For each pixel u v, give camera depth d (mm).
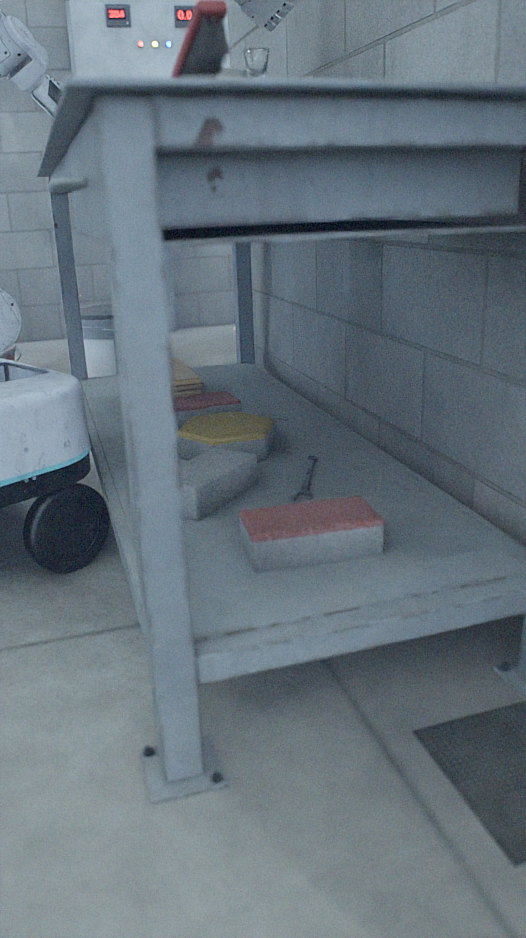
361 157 811
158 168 753
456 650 1174
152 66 3596
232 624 934
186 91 667
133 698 1090
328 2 1663
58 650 1215
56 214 2120
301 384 2212
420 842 821
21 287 3995
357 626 930
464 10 1176
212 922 736
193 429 1540
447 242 1333
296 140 716
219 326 4344
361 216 833
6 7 3543
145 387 746
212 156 765
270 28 1661
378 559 1087
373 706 1053
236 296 2372
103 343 2438
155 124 671
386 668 1137
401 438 1621
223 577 1053
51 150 1238
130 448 765
